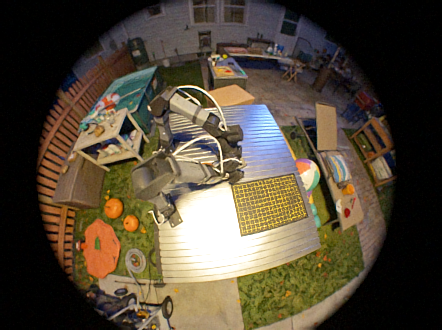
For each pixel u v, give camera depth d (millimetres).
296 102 2430
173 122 892
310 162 1048
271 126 876
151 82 1912
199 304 998
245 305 986
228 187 678
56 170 1062
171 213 577
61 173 1083
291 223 584
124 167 1731
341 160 1249
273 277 1113
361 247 1097
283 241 547
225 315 935
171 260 518
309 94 2683
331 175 1166
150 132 1947
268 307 953
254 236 567
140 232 1341
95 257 1094
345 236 1217
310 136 1973
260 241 555
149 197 302
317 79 2584
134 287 1034
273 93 2538
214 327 863
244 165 522
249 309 960
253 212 615
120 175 1673
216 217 622
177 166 307
